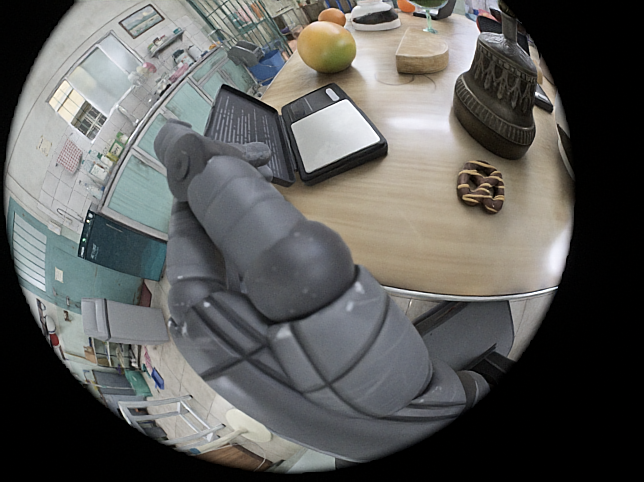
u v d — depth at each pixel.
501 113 0.052
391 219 0.105
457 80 0.090
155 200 1.245
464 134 0.096
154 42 1.125
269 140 0.162
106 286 1.041
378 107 0.152
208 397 0.558
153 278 1.212
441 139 0.107
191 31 1.524
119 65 0.960
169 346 0.919
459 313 0.273
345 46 0.158
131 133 1.327
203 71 1.409
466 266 0.065
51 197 0.542
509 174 0.062
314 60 0.181
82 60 0.509
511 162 0.062
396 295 0.588
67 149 0.663
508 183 0.061
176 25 1.296
